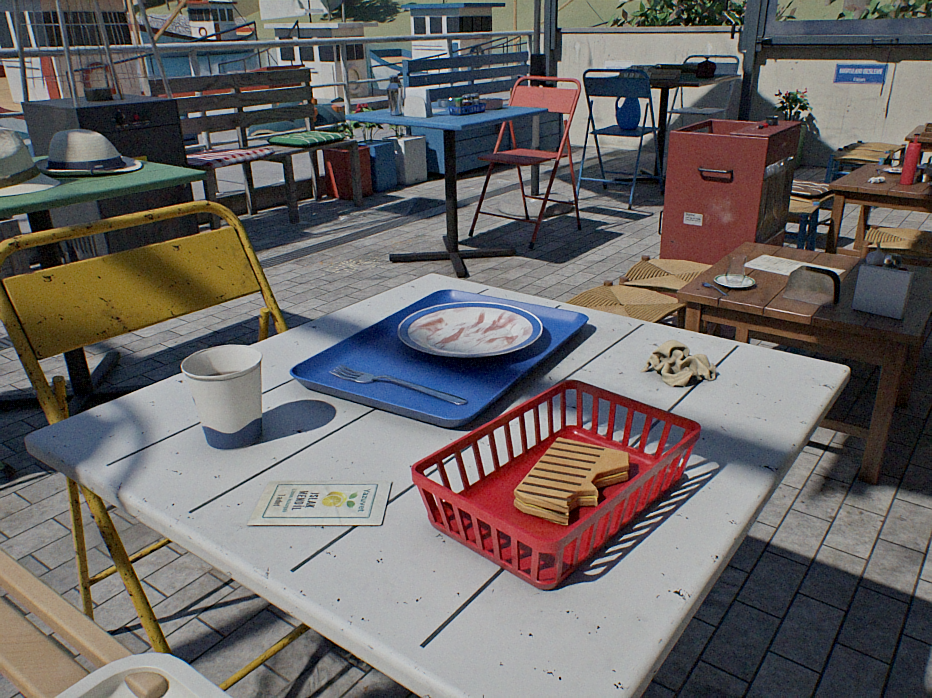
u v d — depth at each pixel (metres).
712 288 2.136
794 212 3.525
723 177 2.898
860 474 2.018
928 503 1.934
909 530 1.835
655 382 0.933
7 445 2.262
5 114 3.772
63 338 1.210
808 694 1.400
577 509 0.690
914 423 2.306
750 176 2.838
